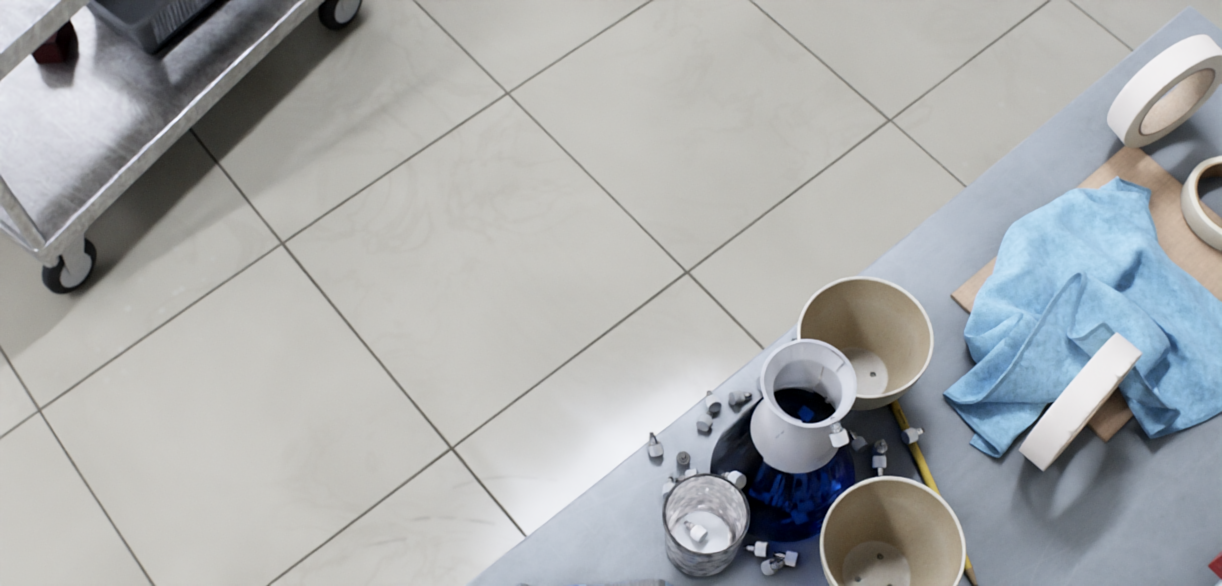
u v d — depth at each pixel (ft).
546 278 6.648
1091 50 7.339
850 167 6.956
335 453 6.204
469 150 7.030
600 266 6.679
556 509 6.063
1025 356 3.177
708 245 6.732
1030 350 3.183
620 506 3.134
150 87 6.644
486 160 6.997
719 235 6.761
